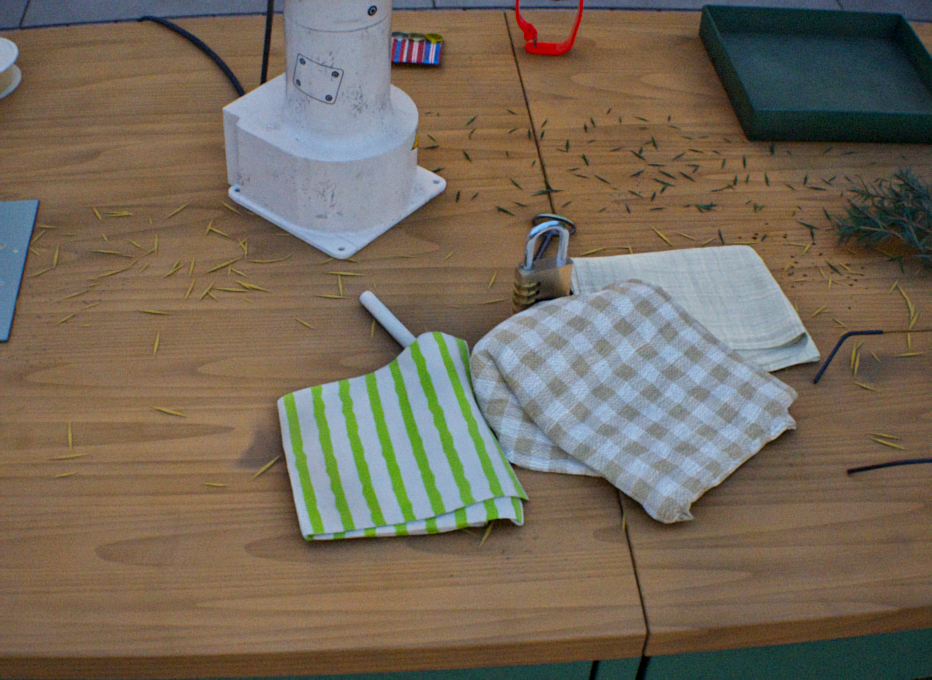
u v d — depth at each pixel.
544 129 1.174
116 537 0.833
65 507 0.849
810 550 0.845
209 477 0.873
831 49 1.302
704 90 1.234
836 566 0.835
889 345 0.989
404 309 0.997
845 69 1.275
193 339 0.967
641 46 1.287
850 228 1.057
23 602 0.792
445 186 1.104
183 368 0.945
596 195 1.107
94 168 1.114
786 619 0.806
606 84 1.233
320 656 0.783
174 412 0.912
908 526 0.860
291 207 1.044
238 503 0.858
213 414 0.914
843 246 1.064
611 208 1.095
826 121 1.166
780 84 1.245
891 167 1.160
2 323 0.968
